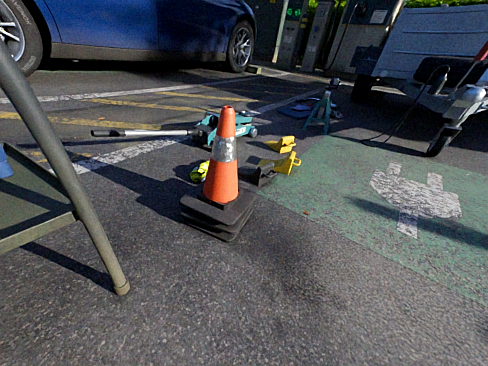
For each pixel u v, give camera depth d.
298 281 0.655
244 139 1.473
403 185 1.201
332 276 0.685
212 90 2.501
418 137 1.899
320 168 1.255
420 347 0.567
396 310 0.629
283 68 4.981
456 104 1.175
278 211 0.903
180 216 0.796
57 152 0.343
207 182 0.729
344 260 0.741
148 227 0.754
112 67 2.749
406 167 1.392
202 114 1.788
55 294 0.560
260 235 0.783
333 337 0.550
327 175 1.198
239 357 0.493
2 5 1.604
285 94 2.781
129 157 1.108
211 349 0.498
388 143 1.715
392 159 1.471
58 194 0.486
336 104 2.628
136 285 0.591
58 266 0.616
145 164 1.075
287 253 0.733
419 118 2.425
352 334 0.562
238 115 1.440
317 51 4.720
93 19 1.947
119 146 1.189
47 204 0.459
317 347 0.528
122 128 1.377
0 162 0.491
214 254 0.695
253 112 1.999
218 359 0.486
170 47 2.579
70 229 0.716
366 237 0.842
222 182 0.705
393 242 0.839
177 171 1.057
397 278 0.714
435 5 4.691
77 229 0.719
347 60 4.443
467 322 0.638
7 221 0.418
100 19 1.981
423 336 0.588
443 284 0.721
